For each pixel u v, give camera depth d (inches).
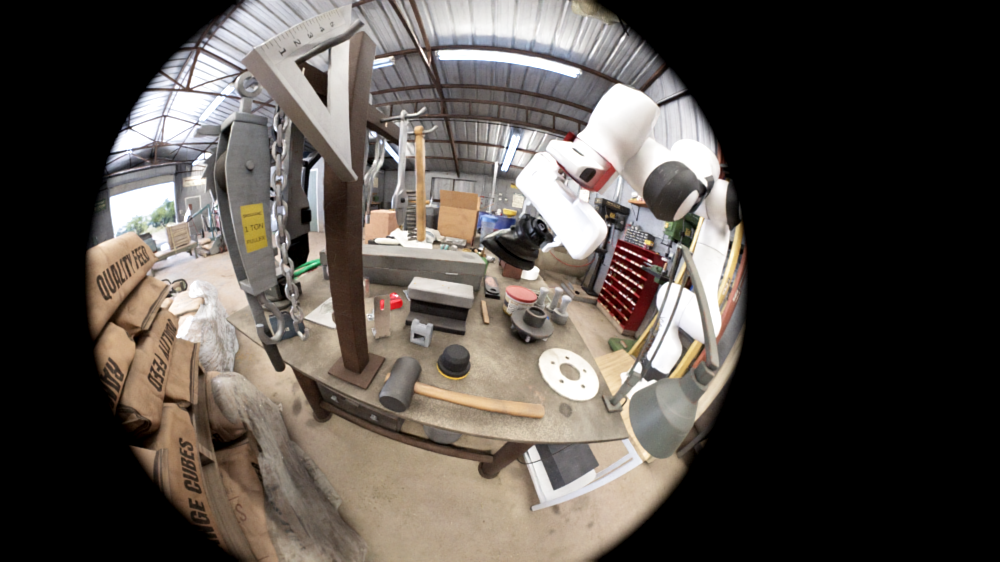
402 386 12.53
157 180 130.24
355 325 13.27
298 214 10.46
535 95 91.97
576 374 15.38
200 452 8.97
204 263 112.20
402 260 30.29
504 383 15.32
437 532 16.30
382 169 320.27
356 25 3.25
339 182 9.36
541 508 15.70
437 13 44.39
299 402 38.38
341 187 9.44
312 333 19.52
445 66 88.94
